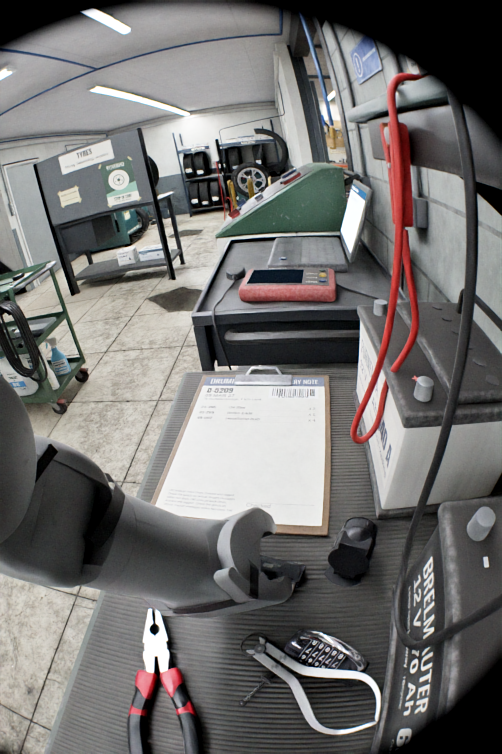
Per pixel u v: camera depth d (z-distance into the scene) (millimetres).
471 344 334
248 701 254
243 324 756
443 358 327
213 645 313
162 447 566
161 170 7050
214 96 4675
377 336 403
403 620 252
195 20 1417
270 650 287
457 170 145
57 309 3859
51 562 148
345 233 935
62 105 3145
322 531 394
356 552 308
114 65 2198
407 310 419
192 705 253
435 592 195
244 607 261
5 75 1417
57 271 5493
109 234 3999
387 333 305
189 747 209
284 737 212
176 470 516
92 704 264
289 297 737
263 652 288
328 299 711
